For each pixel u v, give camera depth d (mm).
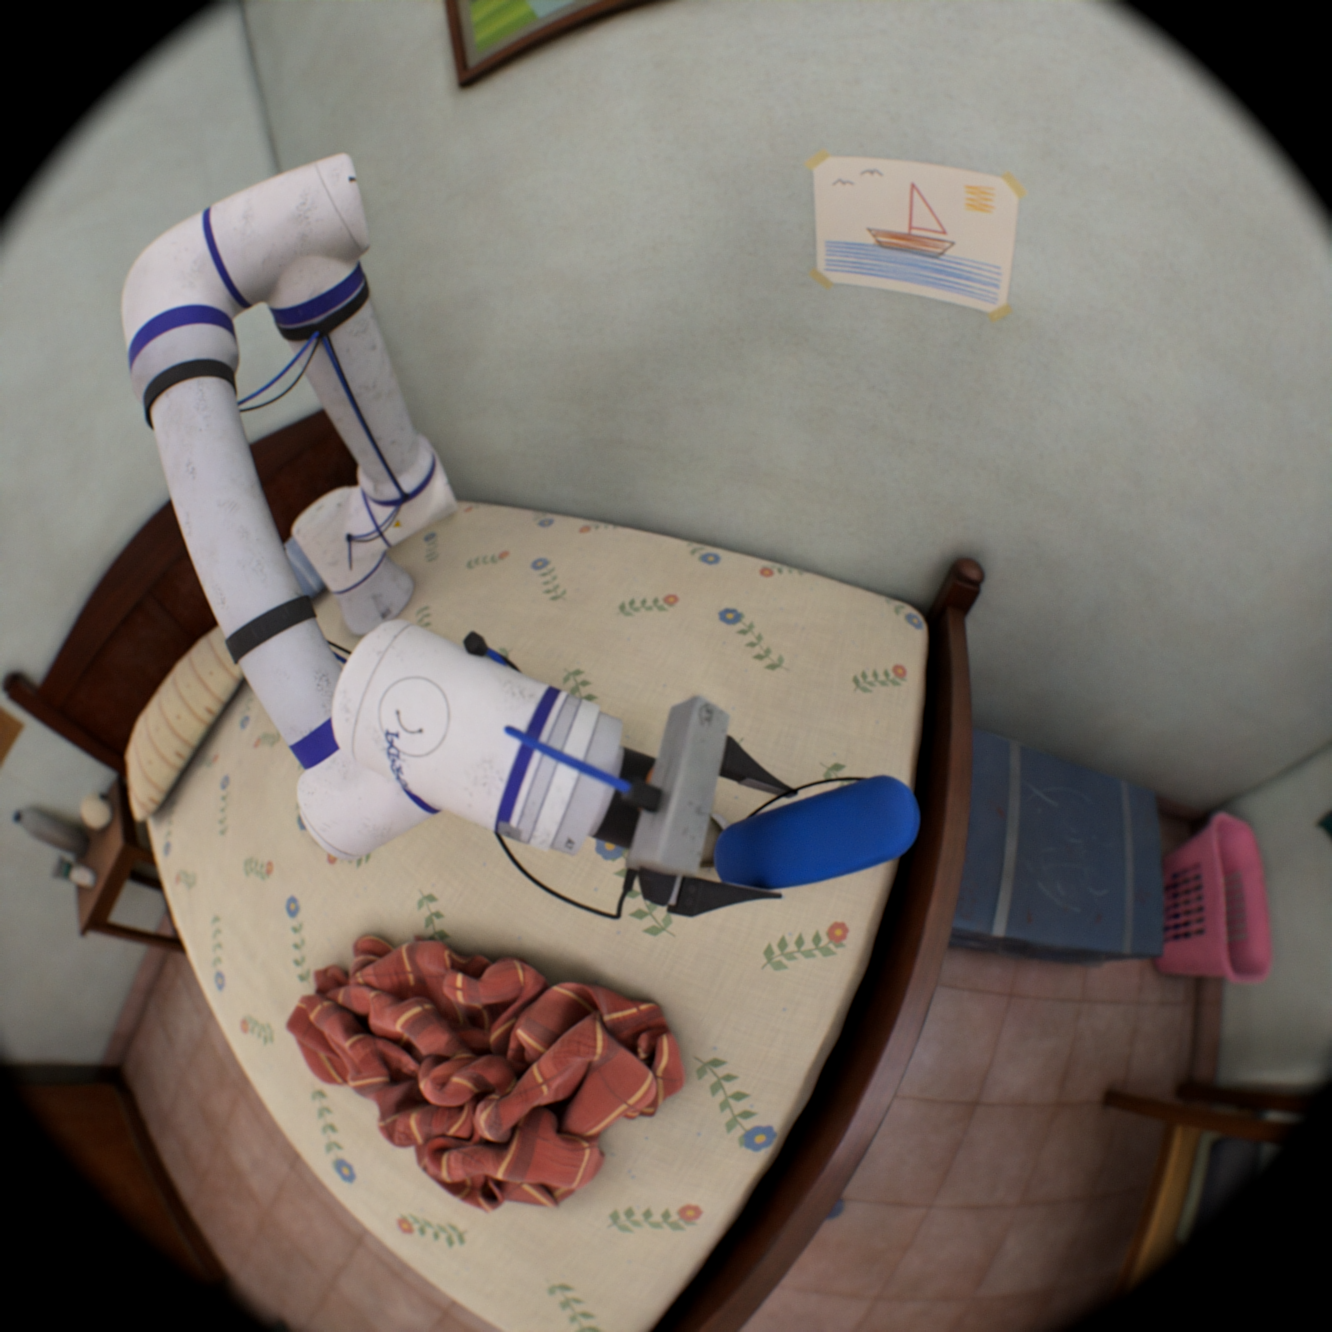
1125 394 269
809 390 573
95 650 375
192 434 142
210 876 386
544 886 220
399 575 788
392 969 309
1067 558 511
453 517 1019
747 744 557
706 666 646
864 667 622
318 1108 183
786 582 754
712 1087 276
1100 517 421
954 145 162
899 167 223
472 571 847
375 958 331
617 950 393
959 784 437
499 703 206
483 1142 187
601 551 848
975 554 629
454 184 390
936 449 536
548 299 593
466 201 425
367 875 440
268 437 760
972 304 330
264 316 566
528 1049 262
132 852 362
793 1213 131
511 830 202
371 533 609
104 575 376
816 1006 330
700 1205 166
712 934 403
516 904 430
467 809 197
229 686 620
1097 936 379
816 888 423
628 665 656
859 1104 210
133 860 362
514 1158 165
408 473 583
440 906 421
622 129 284
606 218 430
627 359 658
